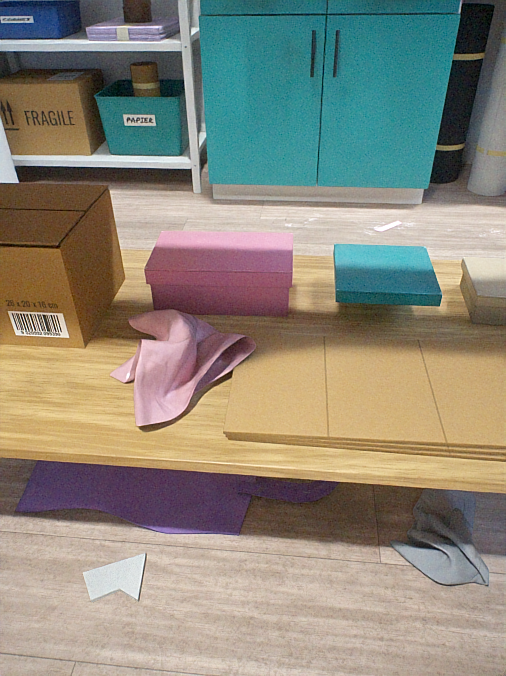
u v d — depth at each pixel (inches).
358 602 30.83
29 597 31.37
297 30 63.53
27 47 72.02
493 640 29.05
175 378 26.46
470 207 75.89
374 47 63.77
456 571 30.87
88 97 80.57
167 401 25.86
